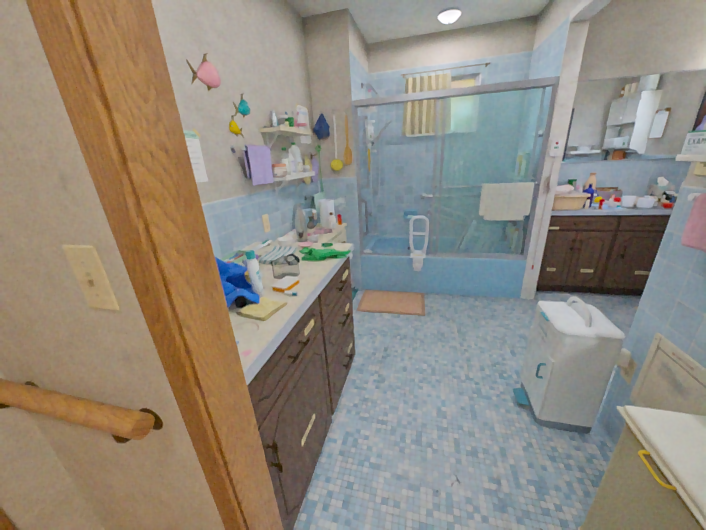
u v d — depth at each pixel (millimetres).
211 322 503
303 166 2138
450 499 1109
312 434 1105
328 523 1059
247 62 1566
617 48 2303
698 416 728
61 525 811
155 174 388
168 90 402
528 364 1503
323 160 2575
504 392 1585
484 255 2531
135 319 470
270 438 788
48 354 591
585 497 1087
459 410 1492
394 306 2548
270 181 1707
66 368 593
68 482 825
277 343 777
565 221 2352
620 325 2100
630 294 2506
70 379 606
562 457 1233
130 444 645
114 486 765
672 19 2165
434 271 2684
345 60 2237
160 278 408
